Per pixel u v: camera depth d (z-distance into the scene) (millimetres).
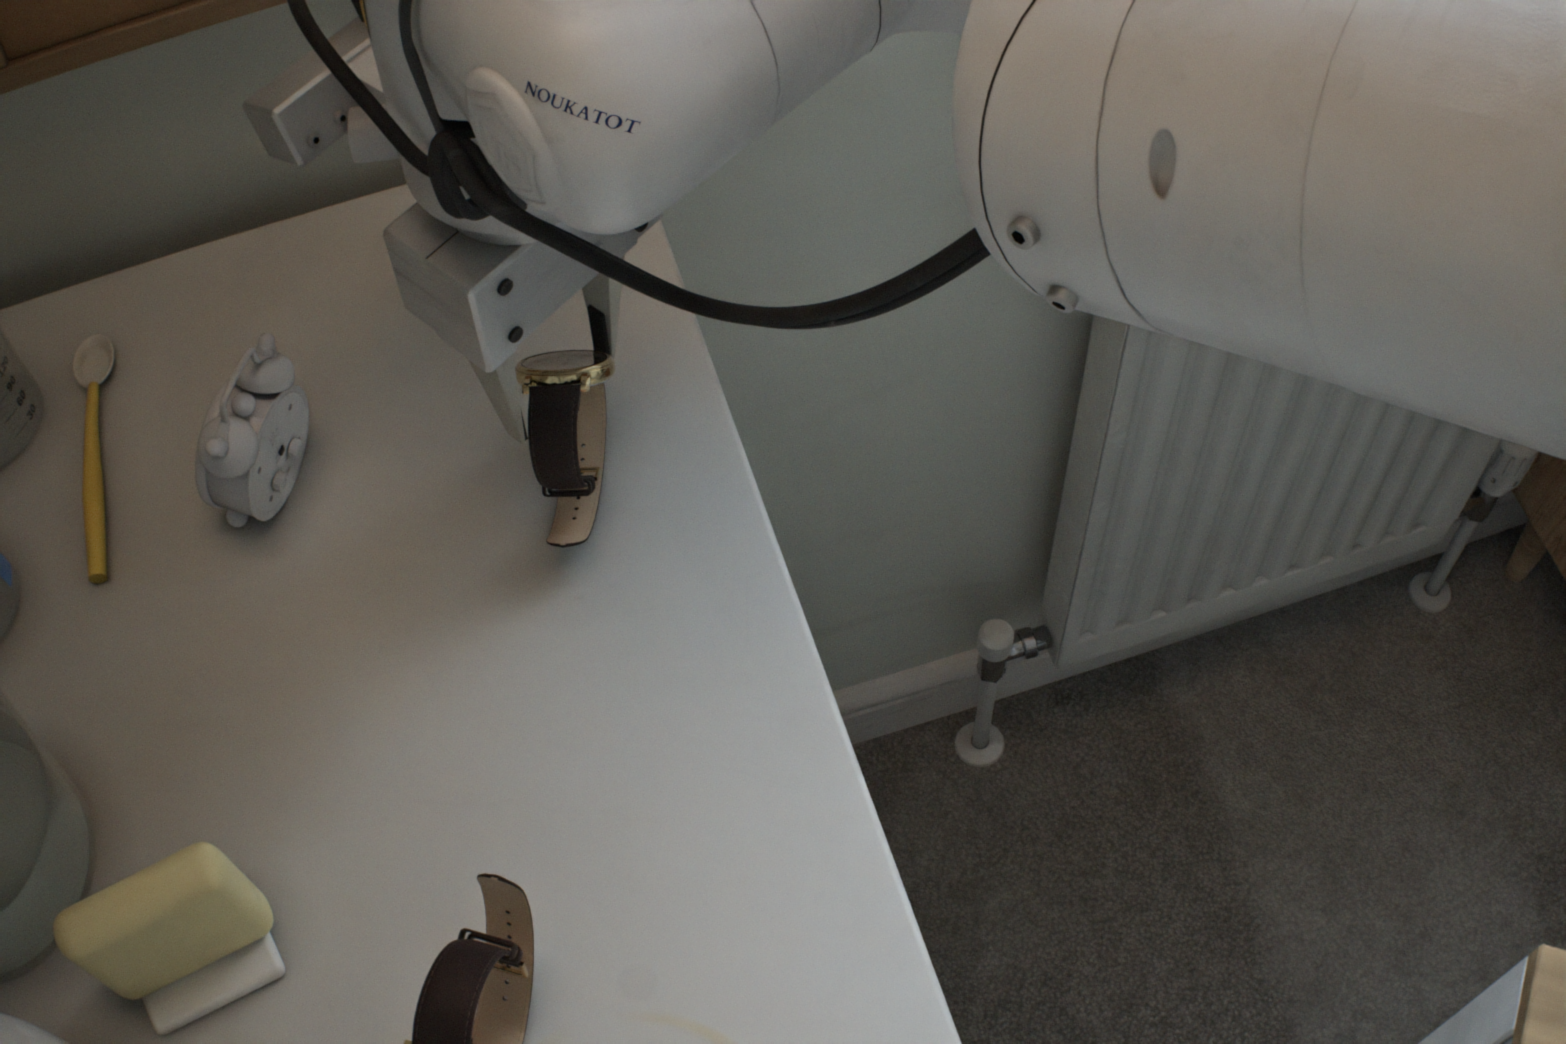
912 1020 537
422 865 573
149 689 616
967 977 1389
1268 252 251
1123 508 1171
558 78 363
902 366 1067
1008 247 299
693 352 695
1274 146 243
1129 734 1509
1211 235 258
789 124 851
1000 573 1354
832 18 400
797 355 1022
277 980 550
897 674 1449
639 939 556
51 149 702
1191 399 1073
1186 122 254
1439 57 223
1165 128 257
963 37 291
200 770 596
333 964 553
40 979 550
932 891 1434
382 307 717
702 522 648
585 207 384
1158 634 1375
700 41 374
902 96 859
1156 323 293
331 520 656
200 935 522
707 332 976
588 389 610
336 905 565
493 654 620
